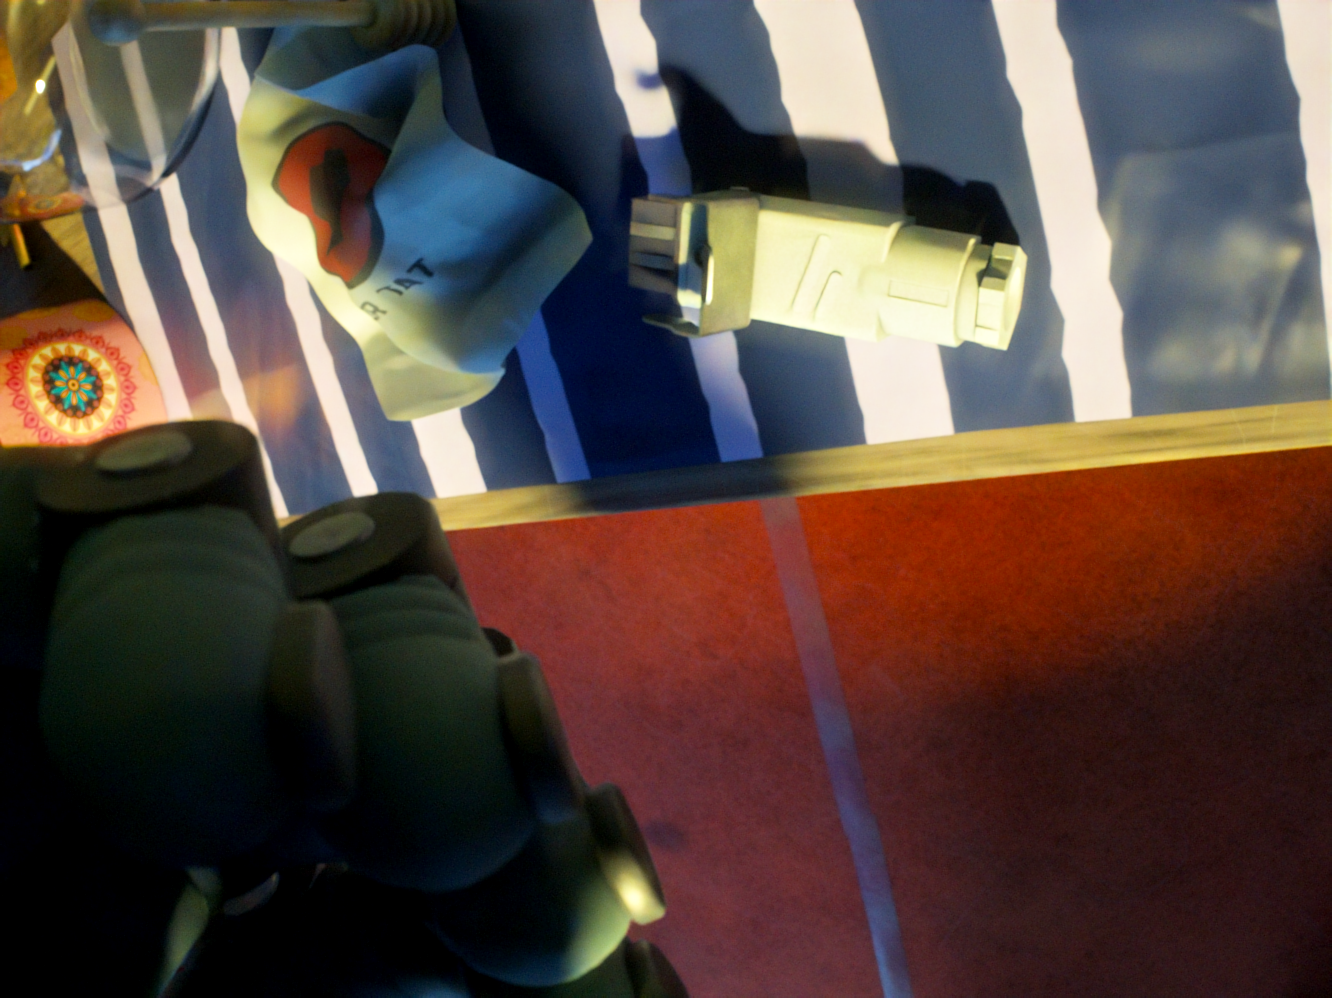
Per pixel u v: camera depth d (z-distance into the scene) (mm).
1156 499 950
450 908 55
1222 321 193
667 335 263
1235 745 996
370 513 63
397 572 57
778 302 218
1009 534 1046
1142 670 1023
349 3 229
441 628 52
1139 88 184
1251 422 199
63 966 60
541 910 54
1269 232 182
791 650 1248
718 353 257
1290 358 189
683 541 1266
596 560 1351
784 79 221
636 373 272
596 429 287
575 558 1369
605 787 61
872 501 1114
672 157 242
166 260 358
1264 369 192
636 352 270
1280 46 166
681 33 227
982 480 1039
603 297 268
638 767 1468
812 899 1399
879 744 1235
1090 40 185
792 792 1337
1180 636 988
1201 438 206
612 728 1463
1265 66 169
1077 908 1177
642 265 235
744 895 1466
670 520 1264
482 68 258
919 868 1279
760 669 1283
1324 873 988
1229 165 180
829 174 225
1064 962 1219
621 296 265
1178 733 1027
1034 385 220
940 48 201
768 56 220
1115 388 211
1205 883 1072
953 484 1057
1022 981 1266
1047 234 206
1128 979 1177
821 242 207
